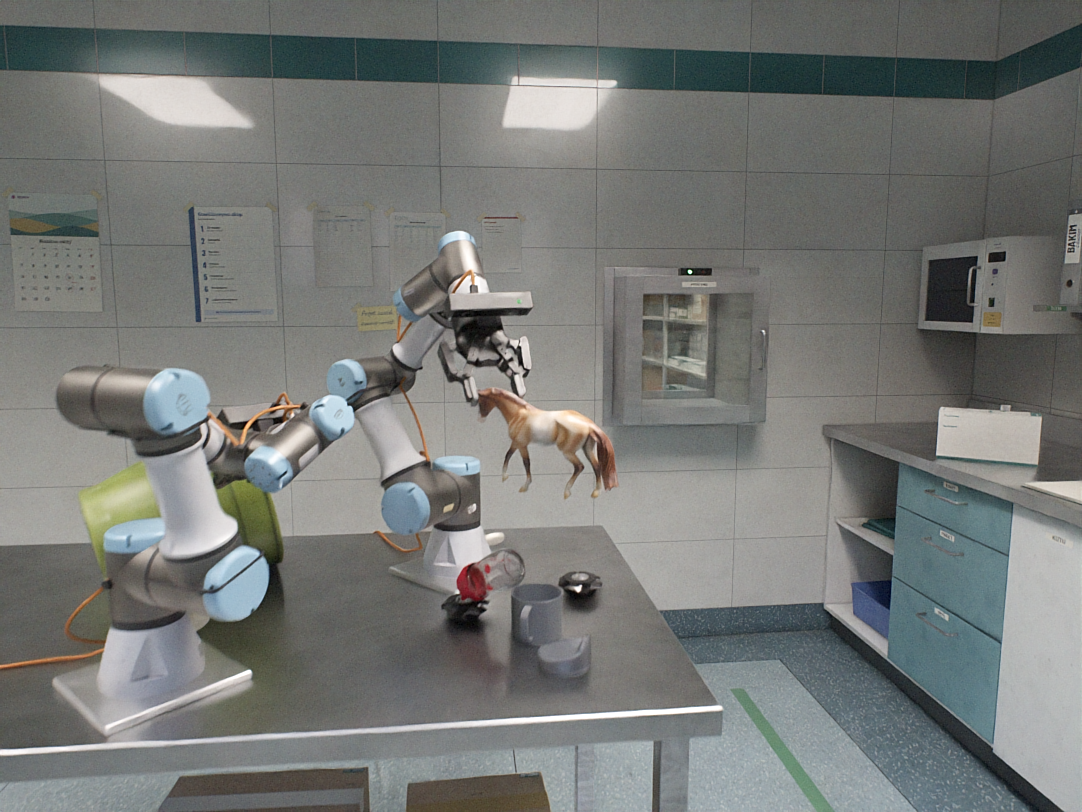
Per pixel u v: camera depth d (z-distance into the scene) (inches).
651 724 37.30
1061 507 75.21
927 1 116.93
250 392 113.40
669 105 114.68
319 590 53.06
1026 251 100.28
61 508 112.58
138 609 37.92
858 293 121.87
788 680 111.54
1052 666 77.78
